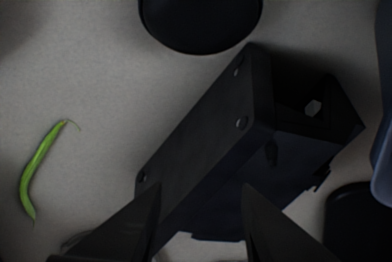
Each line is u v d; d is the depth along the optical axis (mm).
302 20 540
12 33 547
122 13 534
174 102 601
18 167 660
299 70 576
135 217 234
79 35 549
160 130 626
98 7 530
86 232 731
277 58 567
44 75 578
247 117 512
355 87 590
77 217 716
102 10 532
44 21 539
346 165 661
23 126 621
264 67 542
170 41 507
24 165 658
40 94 593
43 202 698
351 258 750
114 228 227
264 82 532
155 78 582
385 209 690
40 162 655
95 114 611
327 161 577
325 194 692
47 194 689
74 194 689
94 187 682
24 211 709
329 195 689
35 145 639
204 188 551
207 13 489
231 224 599
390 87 471
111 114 611
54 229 731
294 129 517
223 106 553
